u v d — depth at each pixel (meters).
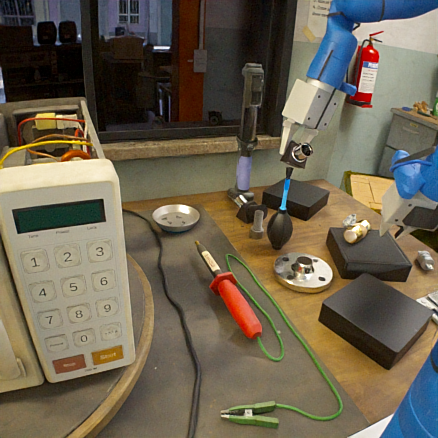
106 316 0.380
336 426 0.440
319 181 1.152
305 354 0.541
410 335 0.532
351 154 2.800
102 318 0.379
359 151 2.817
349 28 0.712
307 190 0.981
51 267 0.328
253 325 0.541
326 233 0.867
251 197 0.942
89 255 0.335
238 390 0.482
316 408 0.463
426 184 0.551
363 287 0.629
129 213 0.886
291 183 1.017
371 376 0.515
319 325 0.600
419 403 0.270
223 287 0.611
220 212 0.928
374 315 0.568
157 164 0.932
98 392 0.415
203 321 0.587
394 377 0.513
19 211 0.292
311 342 0.567
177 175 0.969
